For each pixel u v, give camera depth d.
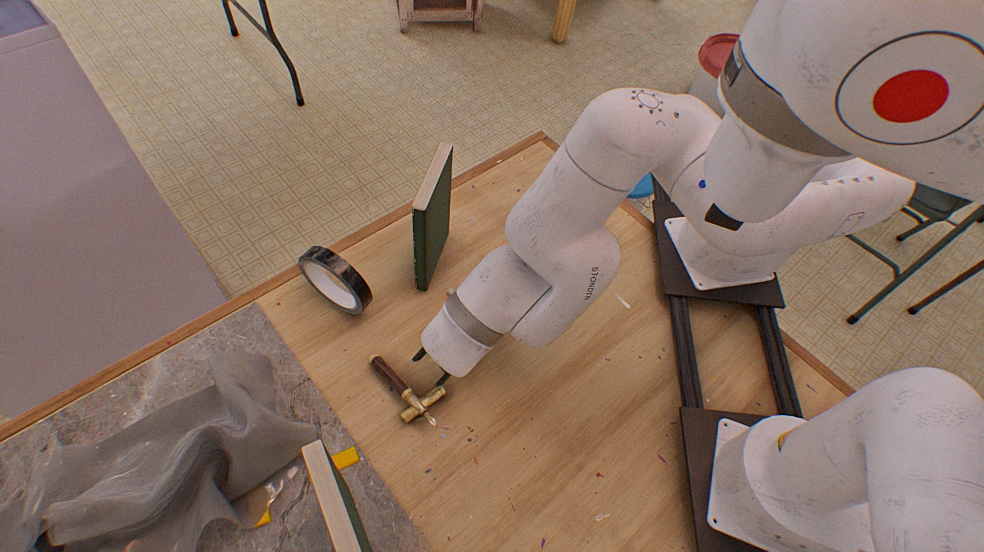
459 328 0.589
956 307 1.939
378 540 0.563
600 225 0.512
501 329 0.597
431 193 0.611
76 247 1.141
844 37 0.157
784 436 0.540
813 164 0.239
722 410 0.691
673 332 0.744
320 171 1.982
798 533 0.518
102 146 1.043
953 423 0.374
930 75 0.151
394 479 0.601
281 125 2.096
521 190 0.874
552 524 0.592
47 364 1.283
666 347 0.736
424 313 0.725
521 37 2.616
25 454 0.573
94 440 0.589
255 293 0.715
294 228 1.823
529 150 0.930
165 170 1.906
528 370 0.694
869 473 0.399
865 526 0.528
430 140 2.138
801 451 0.497
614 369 0.708
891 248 2.072
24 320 1.165
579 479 0.623
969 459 0.359
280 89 2.214
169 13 2.424
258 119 2.101
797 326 1.816
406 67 2.386
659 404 0.687
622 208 0.876
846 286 1.939
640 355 0.724
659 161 0.470
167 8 2.444
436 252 0.741
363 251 0.772
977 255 2.101
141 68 2.196
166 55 2.259
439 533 0.575
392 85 2.306
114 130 1.040
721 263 0.740
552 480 0.619
